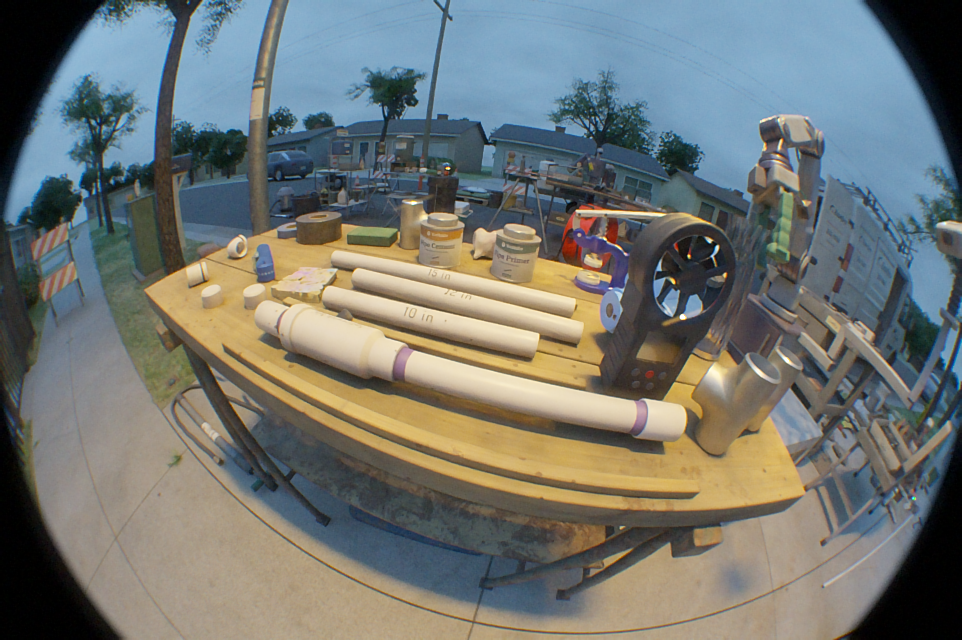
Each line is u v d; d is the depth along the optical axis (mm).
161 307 240
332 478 540
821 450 789
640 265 188
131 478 331
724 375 182
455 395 207
